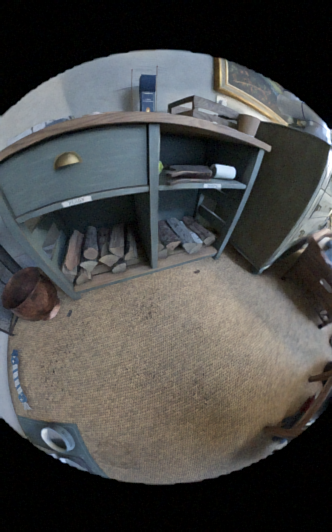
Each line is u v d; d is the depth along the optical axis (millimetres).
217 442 262
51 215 593
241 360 518
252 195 691
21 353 462
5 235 585
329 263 452
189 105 449
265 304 717
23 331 548
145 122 246
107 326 632
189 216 1009
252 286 811
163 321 661
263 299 742
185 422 351
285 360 477
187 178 451
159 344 585
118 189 382
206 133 369
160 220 917
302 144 273
